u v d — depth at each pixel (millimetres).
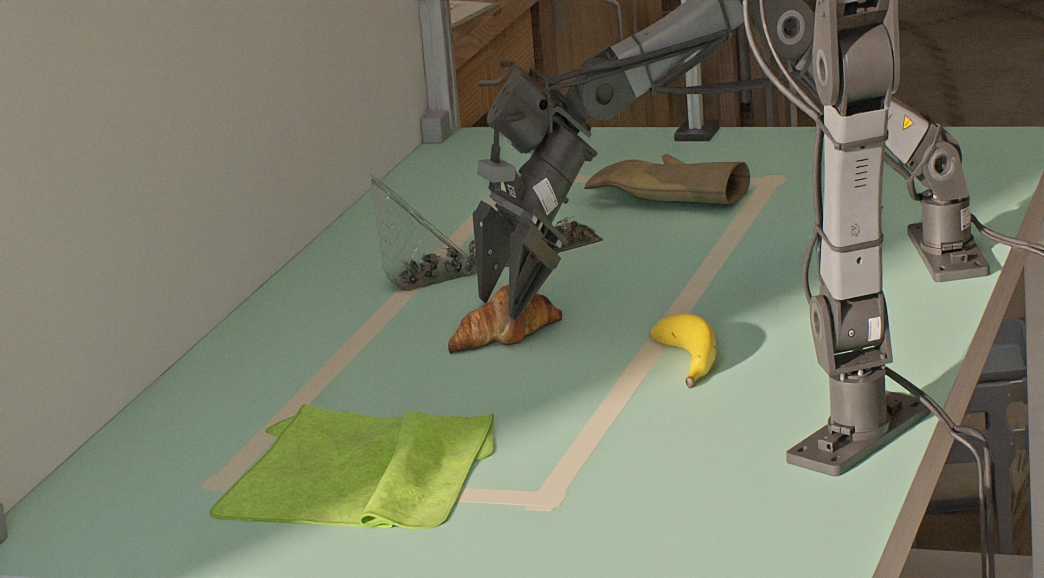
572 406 2864
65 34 2879
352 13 3650
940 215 3135
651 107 5537
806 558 2443
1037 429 3690
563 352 3022
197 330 3201
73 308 2905
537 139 3026
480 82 4469
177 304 3148
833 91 2504
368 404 2942
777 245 3283
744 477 2632
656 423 2791
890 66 2507
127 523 2710
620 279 3234
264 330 3215
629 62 3009
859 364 2651
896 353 2896
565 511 2607
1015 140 3572
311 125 3521
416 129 3889
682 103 5814
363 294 3297
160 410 3002
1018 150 3529
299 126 3483
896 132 3097
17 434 2793
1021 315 5394
